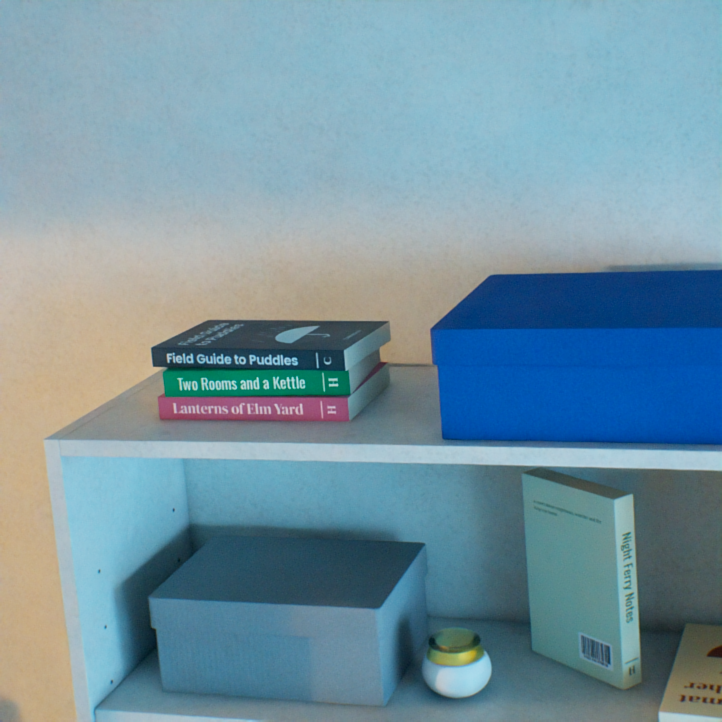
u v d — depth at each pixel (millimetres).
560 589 1590
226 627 1574
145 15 1723
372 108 1669
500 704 1533
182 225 1772
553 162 1623
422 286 1701
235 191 1742
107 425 1561
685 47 1554
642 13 1559
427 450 1405
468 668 1528
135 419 1576
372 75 1660
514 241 1656
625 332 1337
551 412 1380
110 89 1758
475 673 1530
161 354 1566
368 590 1566
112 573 1635
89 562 1585
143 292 1809
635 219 1611
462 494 1711
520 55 1606
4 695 2012
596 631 1558
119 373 1845
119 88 1754
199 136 1739
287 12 1672
